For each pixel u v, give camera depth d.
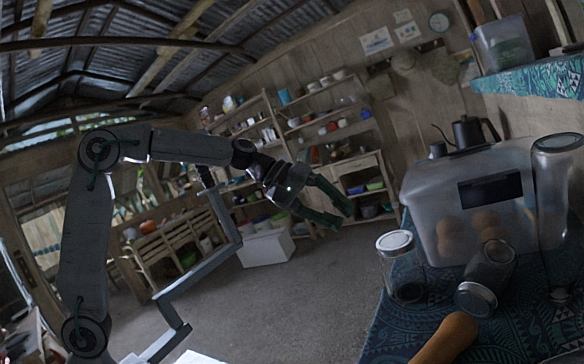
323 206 2.859
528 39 0.837
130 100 2.670
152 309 2.631
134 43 1.631
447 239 0.513
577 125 0.320
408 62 2.138
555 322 0.231
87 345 0.270
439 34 2.028
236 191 4.041
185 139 0.402
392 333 0.389
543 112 0.469
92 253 0.309
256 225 3.423
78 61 2.175
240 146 0.443
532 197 0.390
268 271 2.657
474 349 0.280
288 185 0.438
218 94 3.489
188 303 2.525
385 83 2.352
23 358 0.593
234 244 0.654
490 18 1.730
